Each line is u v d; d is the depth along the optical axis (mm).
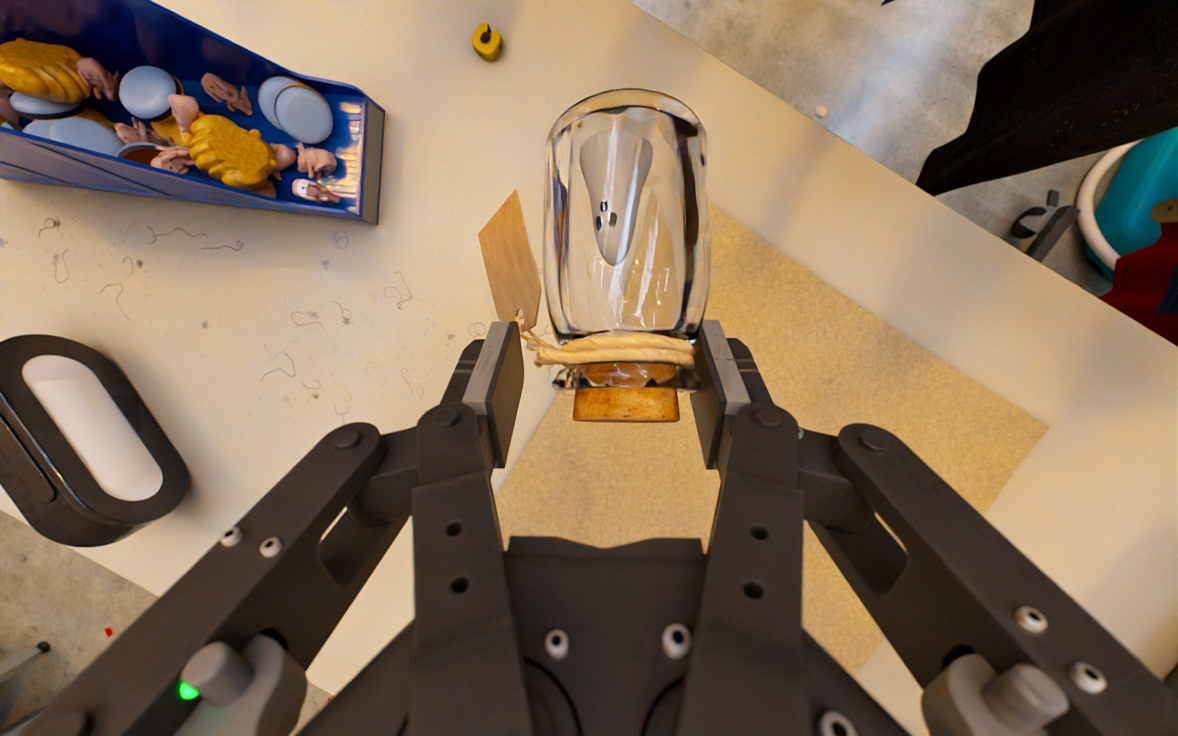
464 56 384
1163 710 51
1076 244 1220
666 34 375
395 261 407
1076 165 1198
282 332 419
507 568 68
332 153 372
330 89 358
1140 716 51
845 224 386
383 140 395
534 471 419
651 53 377
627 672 57
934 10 1171
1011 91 396
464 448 87
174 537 447
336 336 417
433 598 59
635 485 416
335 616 84
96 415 392
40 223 417
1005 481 401
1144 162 1133
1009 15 1165
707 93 379
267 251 411
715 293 393
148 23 298
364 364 419
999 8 1164
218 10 389
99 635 1486
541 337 409
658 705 54
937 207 381
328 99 367
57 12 300
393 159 396
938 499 74
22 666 1431
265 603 68
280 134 375
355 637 451
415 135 393
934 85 1190
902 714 435
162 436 430
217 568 69
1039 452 401
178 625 62
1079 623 59
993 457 399
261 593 68
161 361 427
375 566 93
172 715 58
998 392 397
